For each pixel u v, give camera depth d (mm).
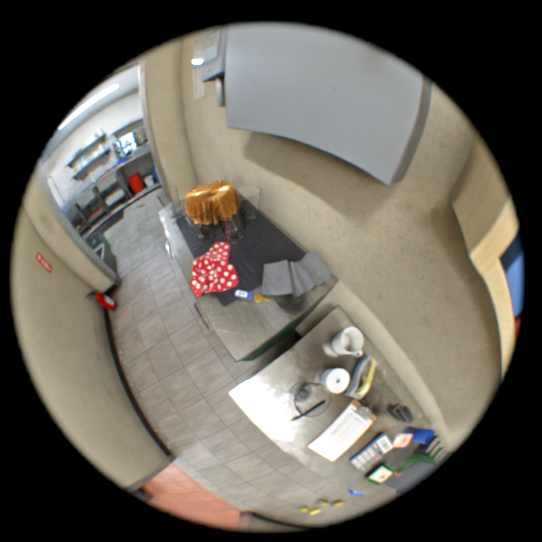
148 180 2359
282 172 431
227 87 192
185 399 895
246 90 178
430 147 92
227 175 717
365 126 113
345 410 364
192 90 383
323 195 370
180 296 1338
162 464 363
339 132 149
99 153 1201
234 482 473
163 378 955
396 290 321
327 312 666
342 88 84
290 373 442
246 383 421
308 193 406
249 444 740
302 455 280
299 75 97
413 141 90
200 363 1065
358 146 144
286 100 157
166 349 1086
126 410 588
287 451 293
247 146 465
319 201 393
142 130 3531
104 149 1243
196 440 705
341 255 438
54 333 282
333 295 570
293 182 424
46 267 321
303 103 145
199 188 601
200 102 436
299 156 344
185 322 1223
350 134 139
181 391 925
